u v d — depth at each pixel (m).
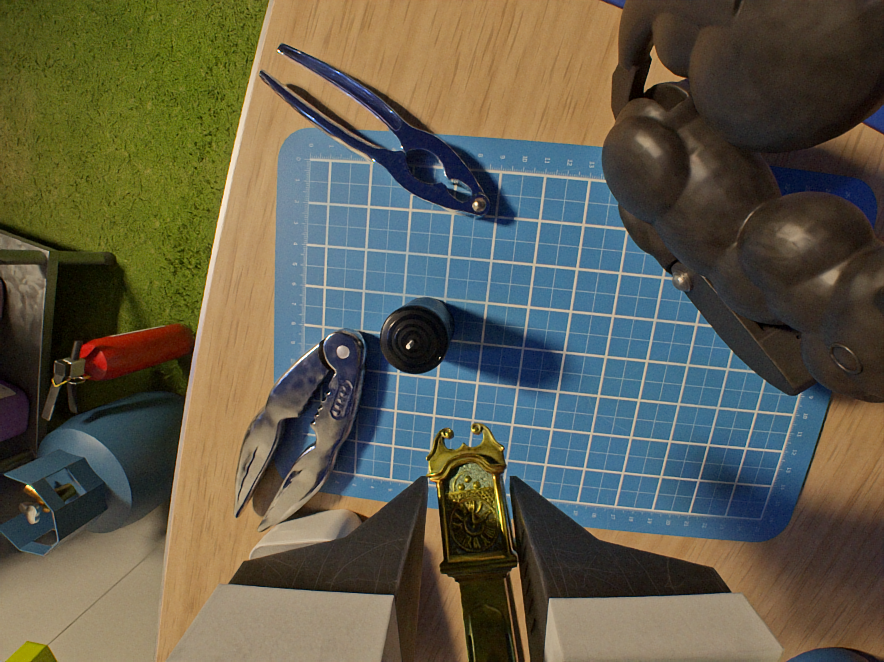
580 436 0.227
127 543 0.956
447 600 0.261
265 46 0.207
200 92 0.949
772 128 0.097
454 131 0.206
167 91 0.956
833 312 0.112
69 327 1.112
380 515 0.101
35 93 0.991
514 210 0.208
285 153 0.214
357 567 0.077
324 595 0.068
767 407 0.213
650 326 0.212
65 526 0.678
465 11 0.194
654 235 0.191
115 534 0.968
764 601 0.239
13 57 0.978
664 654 0.054
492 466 0.116
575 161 0.200
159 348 0.938
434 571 0.257
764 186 0.136
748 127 0.102
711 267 0.160
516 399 0.227
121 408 0.872
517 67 0.197
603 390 0.221
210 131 0.965
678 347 0.212
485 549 0.108
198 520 0.270
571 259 0.210
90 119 0.989
